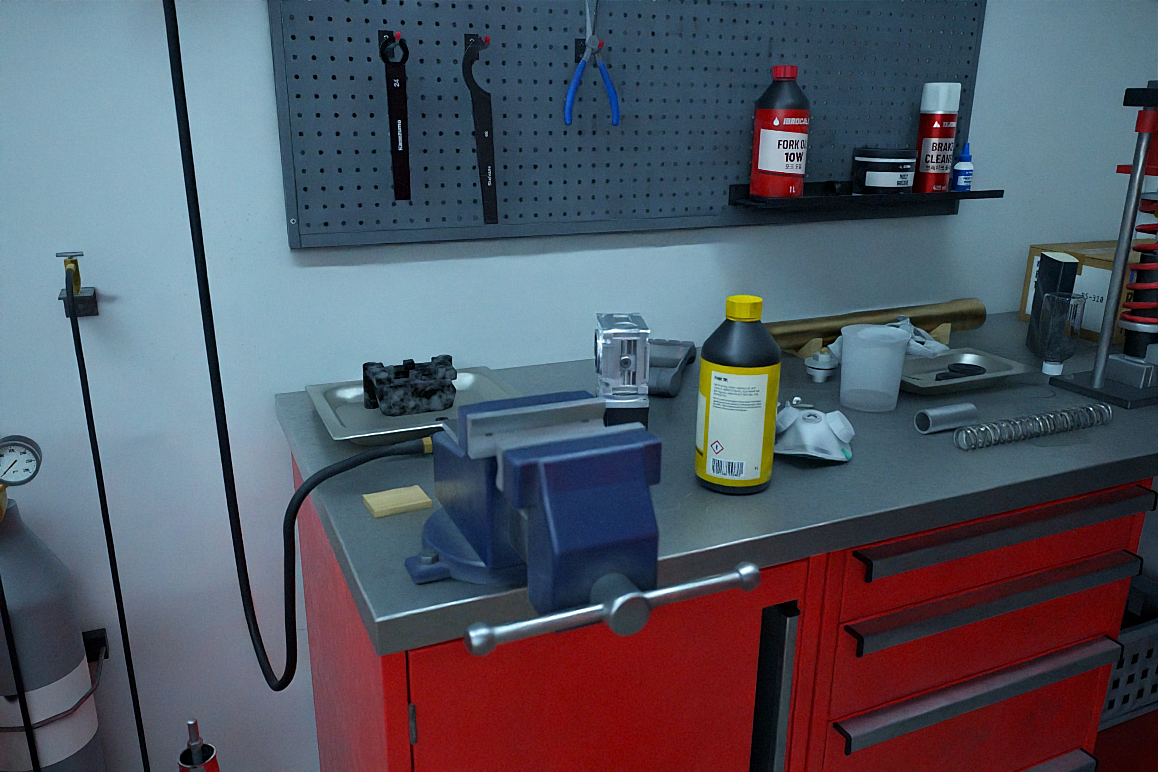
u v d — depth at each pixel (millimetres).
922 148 1677
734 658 1063
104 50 1178
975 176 1857
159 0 1187
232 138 1269
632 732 1029
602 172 1490
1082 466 1140
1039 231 1977
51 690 1220
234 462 1398
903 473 1112
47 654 1207
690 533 951
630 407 1104
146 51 1198
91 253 1237
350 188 1333
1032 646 1303
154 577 1397
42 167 1186
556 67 1409
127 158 1223
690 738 1070
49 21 1145
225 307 1328
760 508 1012
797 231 1712
